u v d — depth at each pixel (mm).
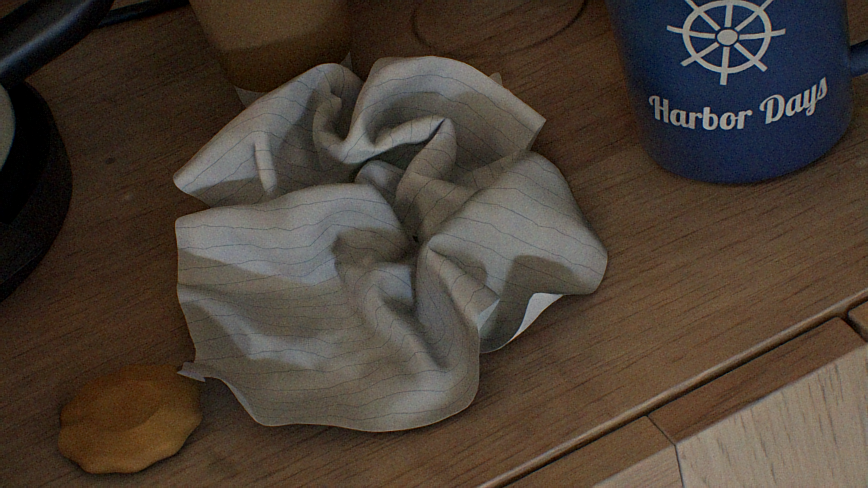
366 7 893
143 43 909
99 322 769
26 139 830
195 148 840
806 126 739
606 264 732
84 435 709
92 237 809
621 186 766
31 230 794
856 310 694
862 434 699
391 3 891
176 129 853
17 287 791
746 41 711
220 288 762
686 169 754
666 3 708
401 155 772
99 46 914
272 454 697
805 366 679
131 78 889
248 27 806
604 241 744
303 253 746
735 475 682
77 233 813
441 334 718
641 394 682
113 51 909
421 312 722
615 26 741
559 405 686
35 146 833
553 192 731
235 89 866
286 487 684
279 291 757
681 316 707
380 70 761
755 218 737
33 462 718
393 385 697
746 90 724
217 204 784
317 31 816
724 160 743
